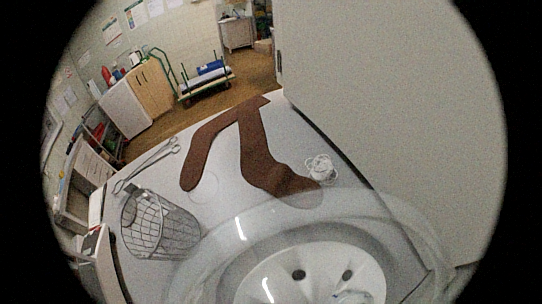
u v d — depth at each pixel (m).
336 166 0.284
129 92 1.110
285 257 0.147
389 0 0.056
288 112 0.381
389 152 0.163
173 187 0.271
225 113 0.388
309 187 0.251
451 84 0.052
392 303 0.105
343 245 0.148
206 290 0.157
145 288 0.130
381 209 0.223
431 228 0.109
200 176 0.282
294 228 0.223
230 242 0.212
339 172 0.276
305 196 0.248
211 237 0.216
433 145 0.096
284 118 0.368
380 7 0.071
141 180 0.281
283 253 0.150
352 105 0.192
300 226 0.225
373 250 0.183
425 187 0.118
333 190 0.257
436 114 0.082
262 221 0.233
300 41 0.210
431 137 0.096
